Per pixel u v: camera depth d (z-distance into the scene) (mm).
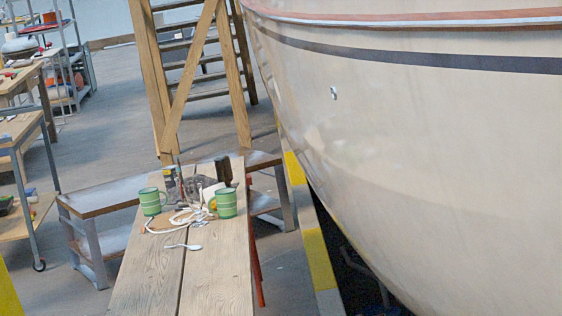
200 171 5564
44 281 6493
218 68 14177
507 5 2056
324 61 3307
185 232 4522
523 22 1952
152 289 3885
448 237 2745
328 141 3604
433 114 2531
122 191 6367
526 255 2345
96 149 10255
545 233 2213
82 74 13733
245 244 4208
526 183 2204
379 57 2766
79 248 6429
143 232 4613
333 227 12034
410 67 2578
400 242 3209
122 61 16921
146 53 8390
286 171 8070
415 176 2792
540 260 2289
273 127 9758
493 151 2291
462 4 2228
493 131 2259
